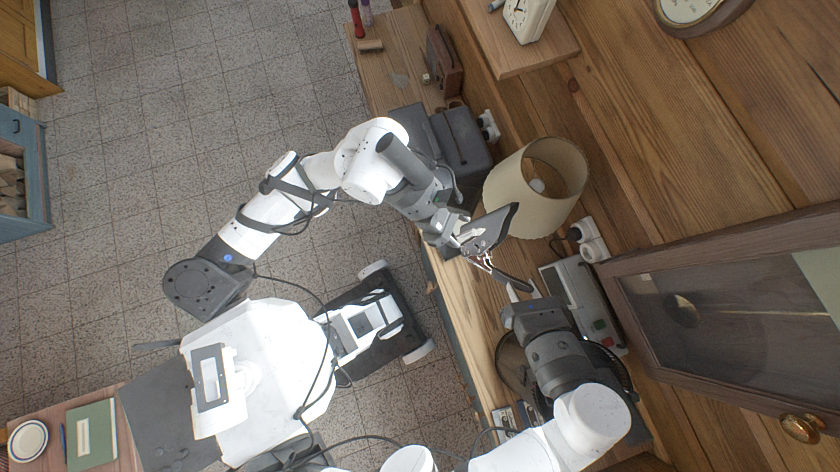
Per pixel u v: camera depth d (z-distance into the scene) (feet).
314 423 5.439
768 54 1.269
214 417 1.350
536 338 1.565
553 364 1.441
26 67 6.270
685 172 1.773
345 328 3.288
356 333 3.435
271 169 1.905
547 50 2.194
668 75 1.685
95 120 6.790
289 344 1.859
